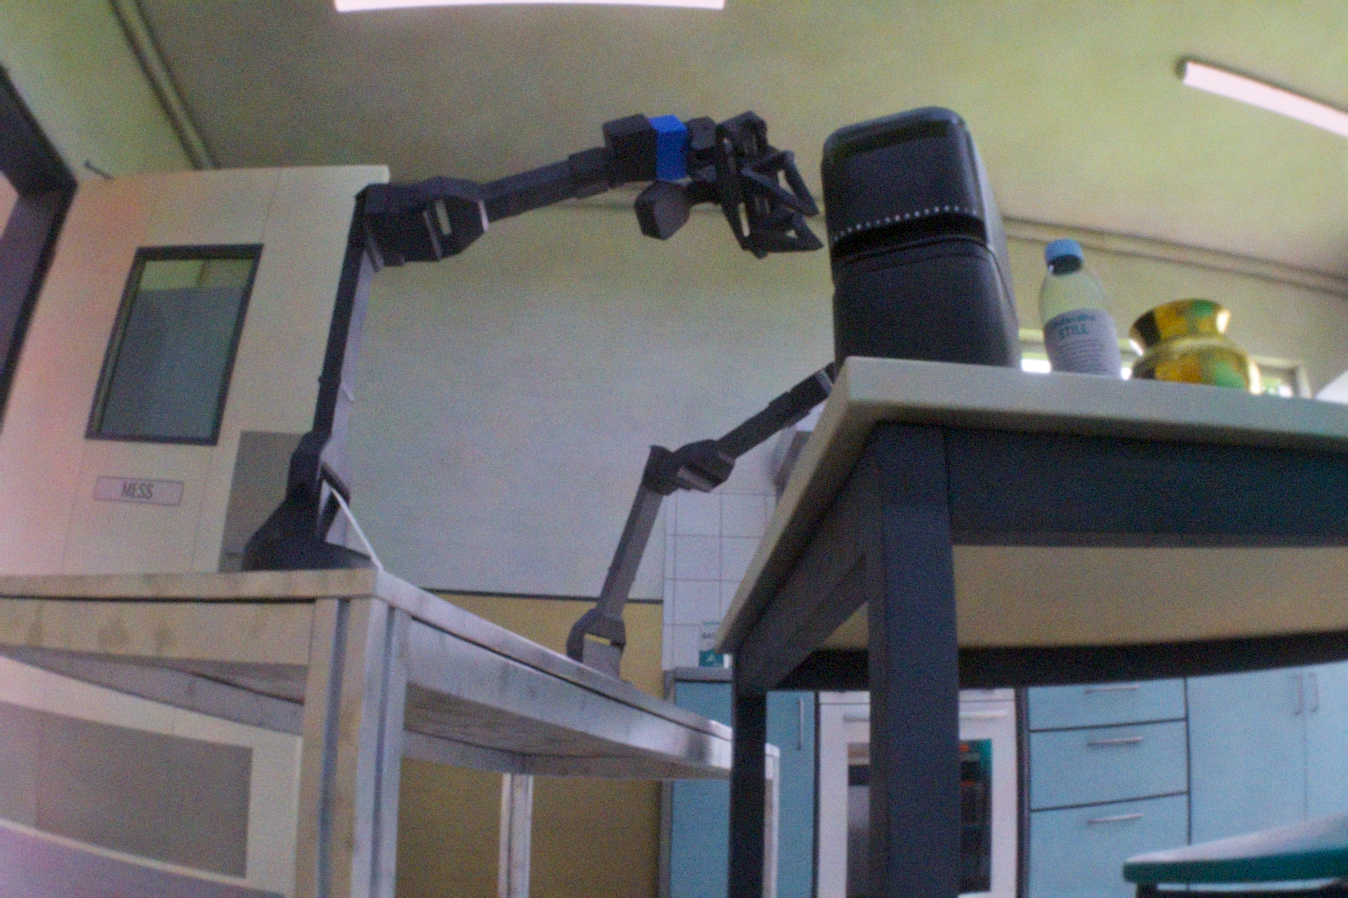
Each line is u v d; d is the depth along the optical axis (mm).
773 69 2952
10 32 1904
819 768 2354
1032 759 2308
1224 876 485
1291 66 2507
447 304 3444
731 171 888
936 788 442
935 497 497
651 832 2808
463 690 563
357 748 451
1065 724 2342
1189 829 2235
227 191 2390
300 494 766
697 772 1510
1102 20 2543
